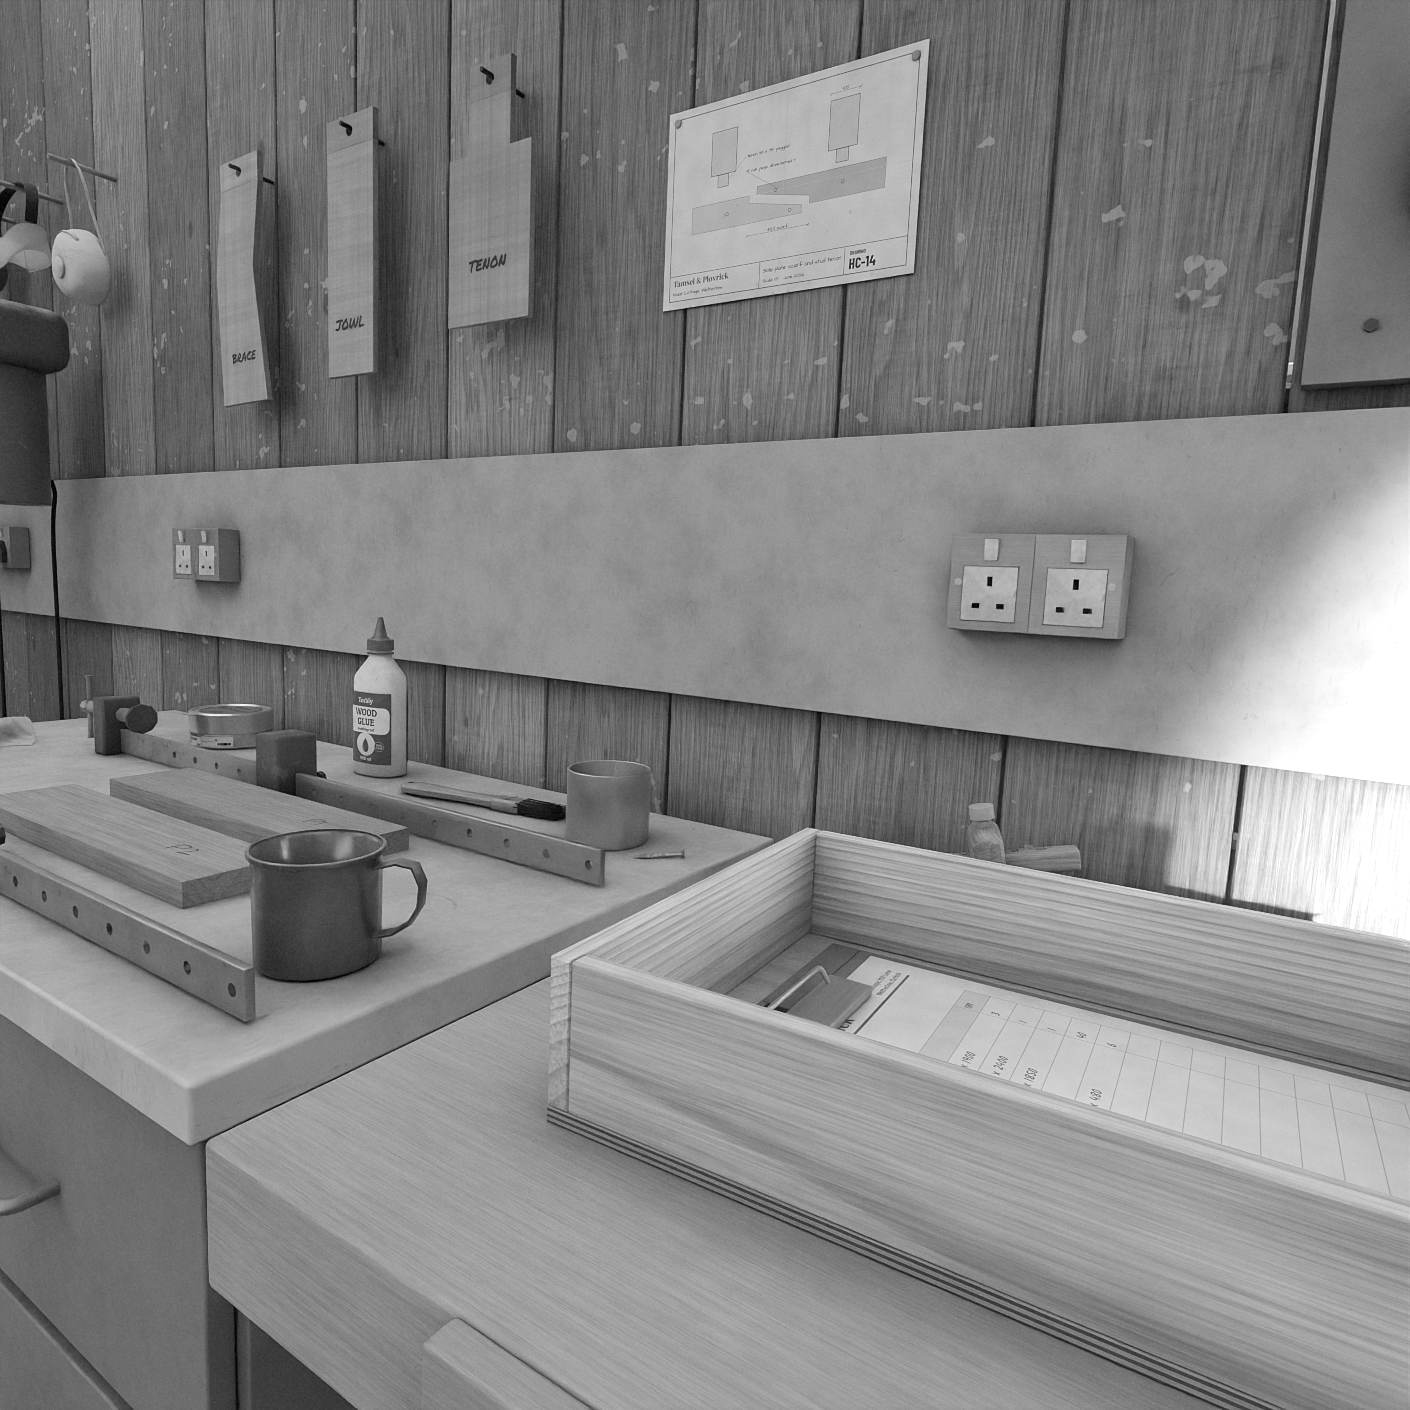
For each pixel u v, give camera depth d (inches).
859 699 36.90
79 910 25.43
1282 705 28.94
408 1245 13.43
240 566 60.52
